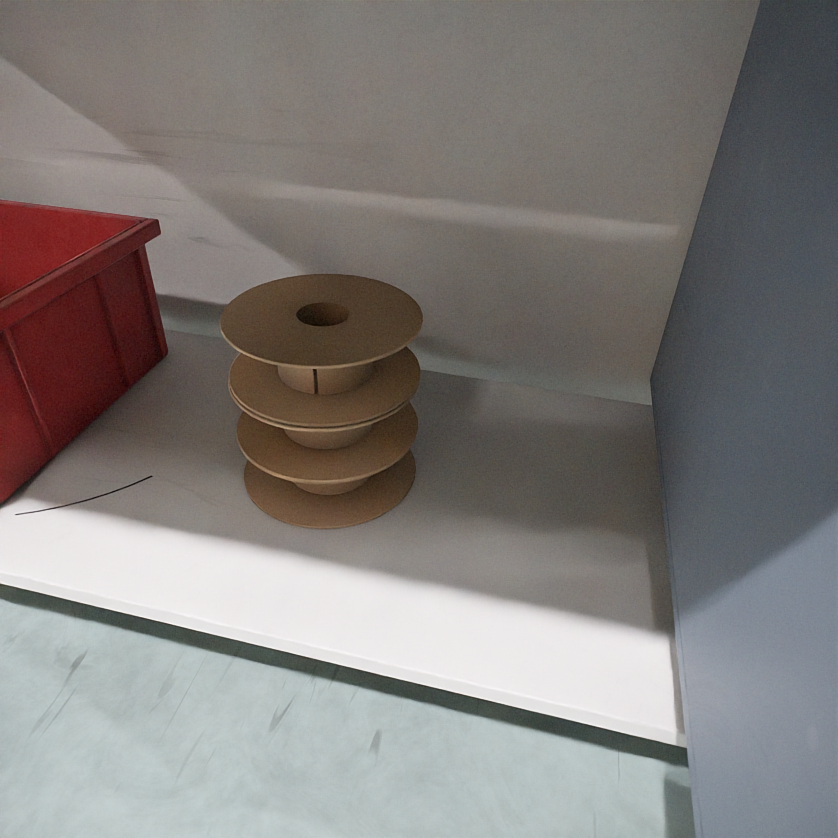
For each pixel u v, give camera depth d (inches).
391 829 25.54
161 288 41.00
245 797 26.29
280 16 30.46
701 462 20.34
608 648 22.62
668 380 27.55
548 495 28.95
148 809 25.79
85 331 30.28
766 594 13.67
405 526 27.05
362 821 25.73
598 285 34.27
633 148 30.16
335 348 23.16
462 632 22.93
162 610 23.25
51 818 25.40
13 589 34.20
